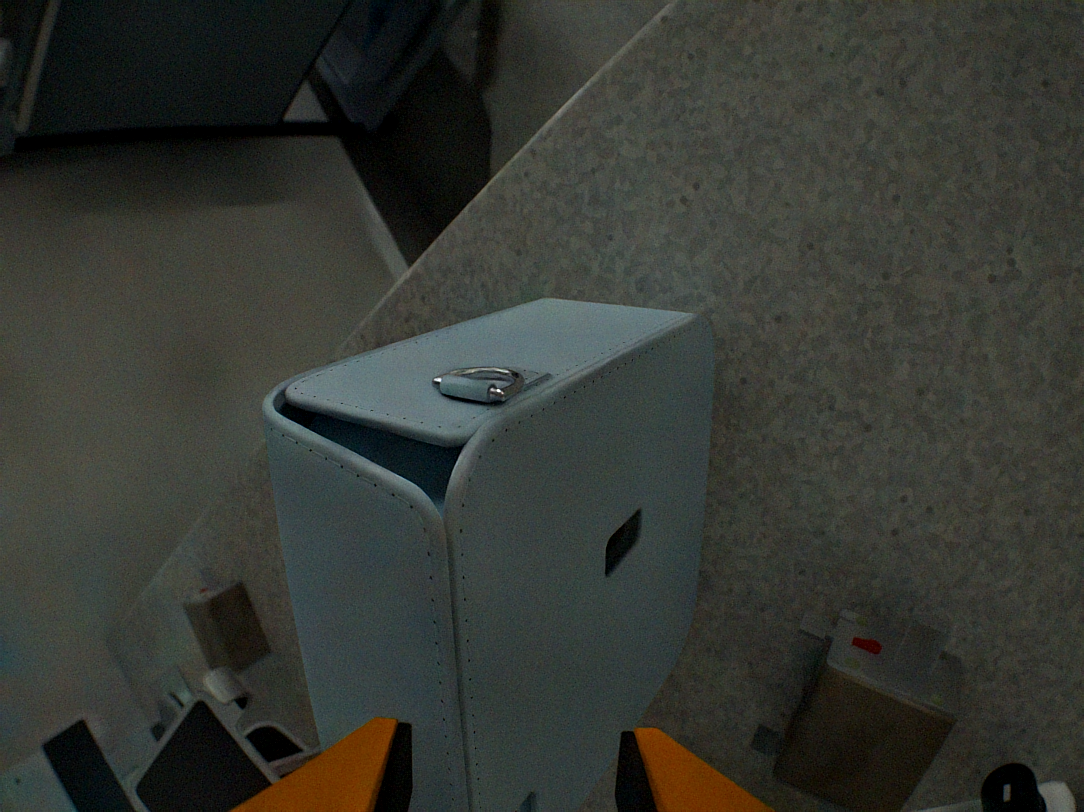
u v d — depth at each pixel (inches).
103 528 27.54
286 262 43.04
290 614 15.02
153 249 35.86
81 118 31.06
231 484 15.04
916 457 7.14
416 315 10.63
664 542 7.42
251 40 35.48
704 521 8.81
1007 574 6.77
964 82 5.91
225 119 39.78
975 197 6.16
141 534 28.82
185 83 34.74
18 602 23.15
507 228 9.35
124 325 32.62
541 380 5.03
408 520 3.98
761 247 7.58
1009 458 6.54
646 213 8.23
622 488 6.12
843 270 7.13
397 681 4.48
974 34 5.70
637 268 8.48
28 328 28.34
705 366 7.83
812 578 8.16
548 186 8.86
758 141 7.28
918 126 6.30
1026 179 5.81
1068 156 5.49
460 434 4.11
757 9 6.87
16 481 25.20
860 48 6.40
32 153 31.78
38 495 25.77
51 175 32.33
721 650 9.12
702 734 9.63
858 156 6.73
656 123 7.87
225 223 40.64
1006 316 6.26
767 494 8.25
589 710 6.27
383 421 4.36
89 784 17.52
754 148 7.33
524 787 5.29
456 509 3.97
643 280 8.47
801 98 6.90
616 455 5.90
